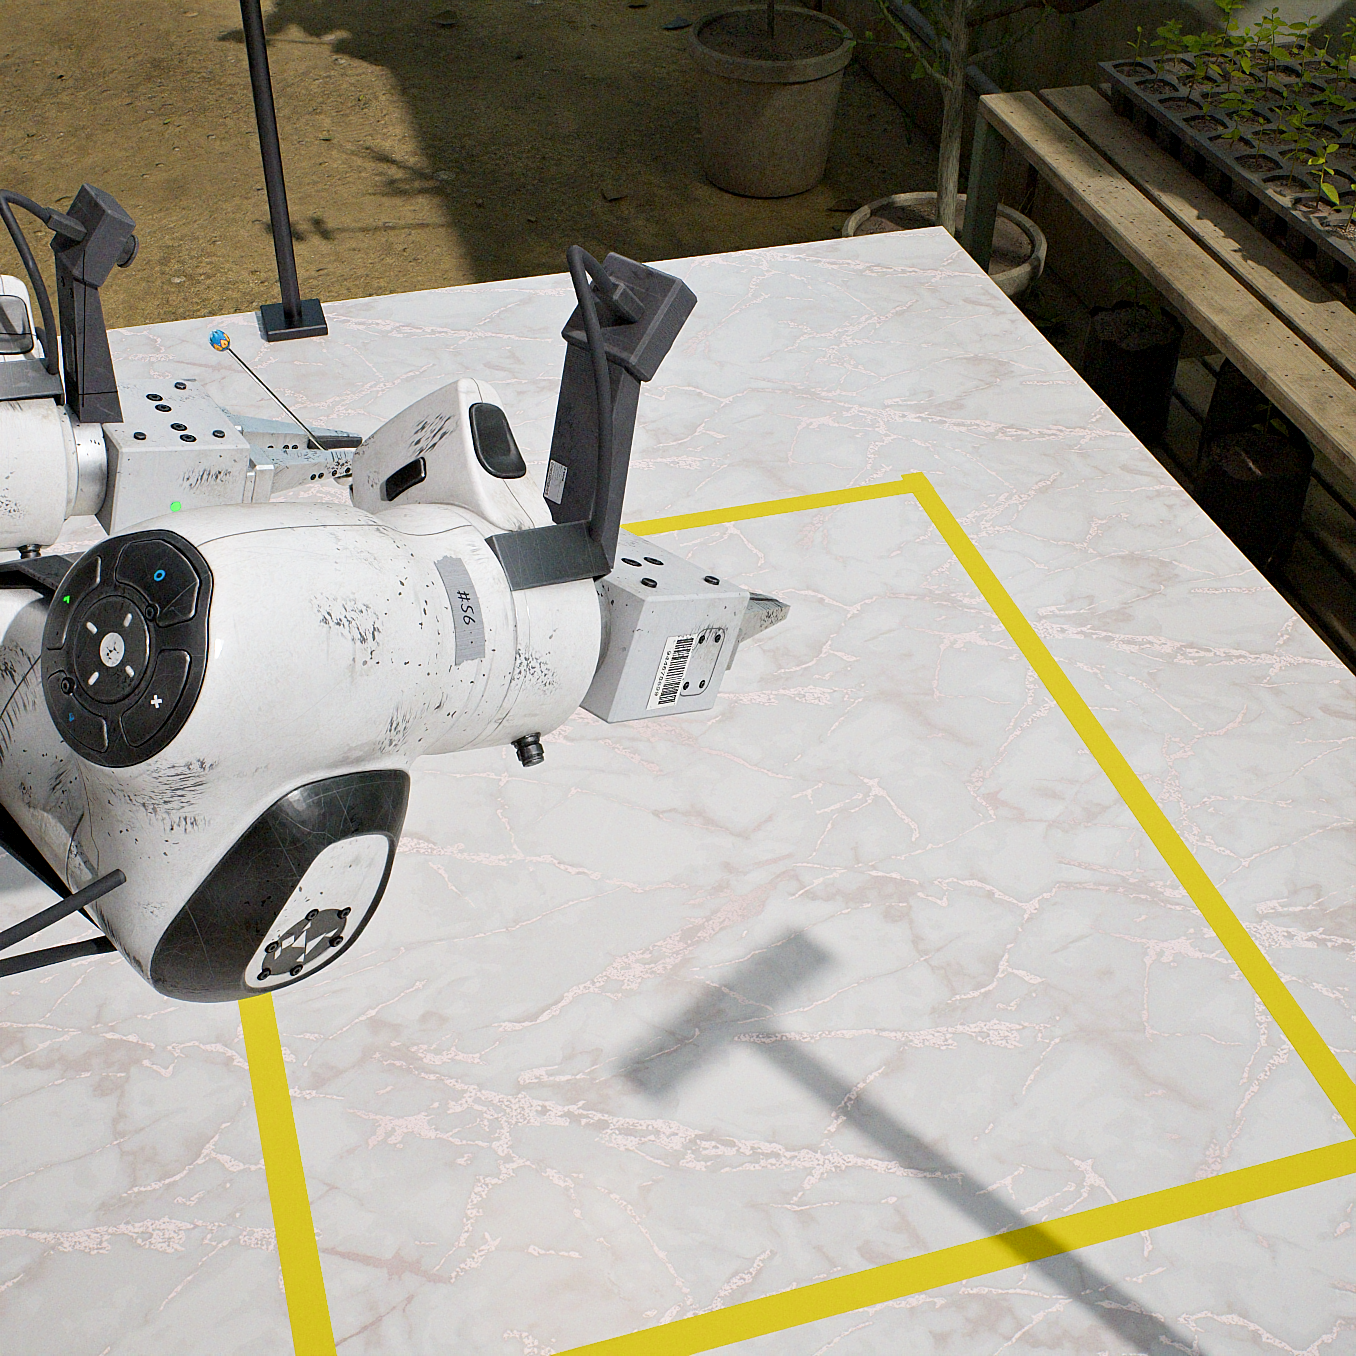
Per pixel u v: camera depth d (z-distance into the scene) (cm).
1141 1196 102.9
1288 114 194.8
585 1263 99.1
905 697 136.8
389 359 175.0
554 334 179.3
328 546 54.5
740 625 75.0
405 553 56.9
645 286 62.9
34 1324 95.8
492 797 127.6
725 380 172.8
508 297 185.1
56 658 53.2
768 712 135.2
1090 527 154.6
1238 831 126.1
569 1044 110.7
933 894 121.0
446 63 433.4
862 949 117.1
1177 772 130.7
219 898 56.3
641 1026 111.9
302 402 168.6
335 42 443.7
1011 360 176.6
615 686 66.6
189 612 50.9
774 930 118.3
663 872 122.2
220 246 357.1
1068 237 343.6
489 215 369.6
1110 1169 104.3
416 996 113.5
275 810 55.5
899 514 155.7
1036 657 140.7
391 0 466.3
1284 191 179.9
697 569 71.7
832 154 395.3
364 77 426.1
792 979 115.0
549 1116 106.6
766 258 192.7
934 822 126.3
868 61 428.9
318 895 57.9
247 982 58.9
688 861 123.0
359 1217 101.1
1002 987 114.8
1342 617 199.2
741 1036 111.4
